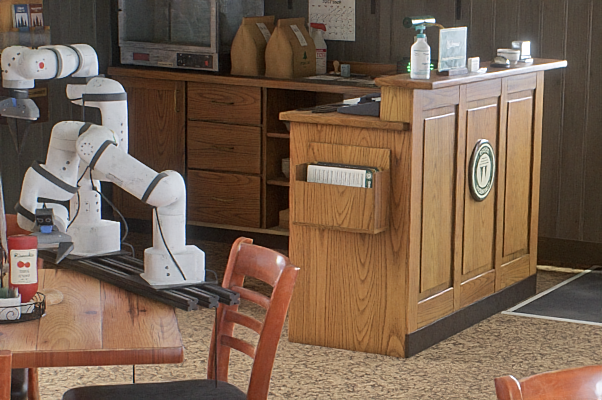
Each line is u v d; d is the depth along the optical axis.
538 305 7.781
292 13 9.154
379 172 6.552
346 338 6.832
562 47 8.647
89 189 4.597
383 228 6.635
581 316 7.596
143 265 4.530
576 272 8.576
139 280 4.312
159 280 4.285
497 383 3.312
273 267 4.483
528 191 7.832
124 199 9.059
